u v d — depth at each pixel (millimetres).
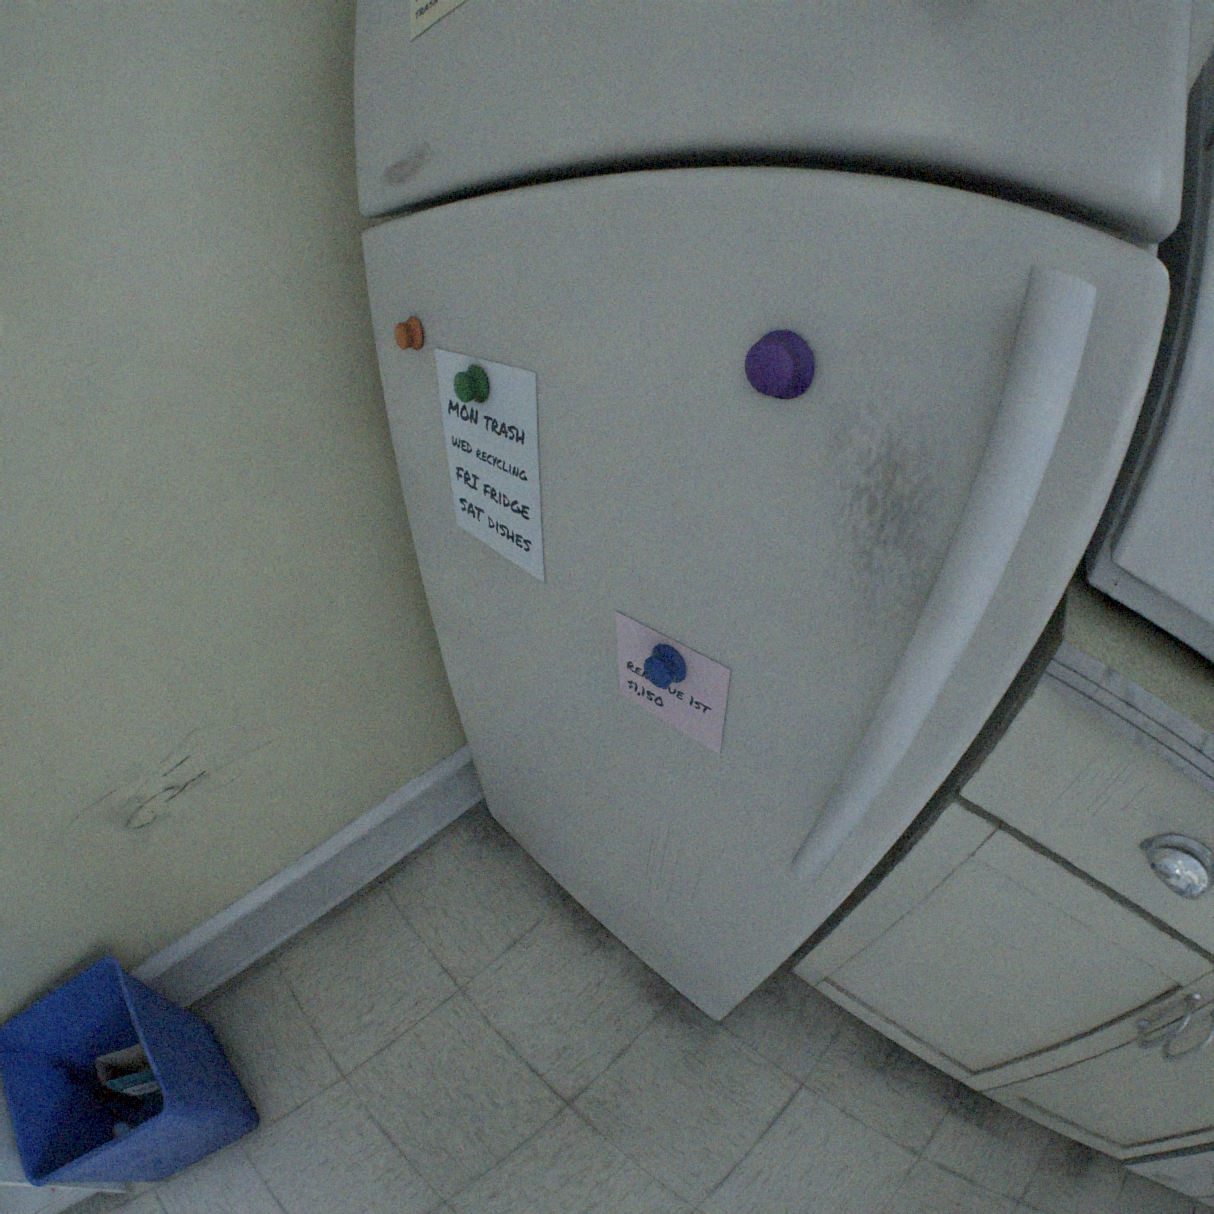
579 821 720
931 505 210
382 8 235
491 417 415
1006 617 204
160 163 271
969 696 235
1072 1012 387
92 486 392
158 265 340
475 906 999
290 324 494
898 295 175
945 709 248
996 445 134
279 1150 533
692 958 691
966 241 143
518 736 727
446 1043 773
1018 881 396
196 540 523
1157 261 93
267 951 851
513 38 205
